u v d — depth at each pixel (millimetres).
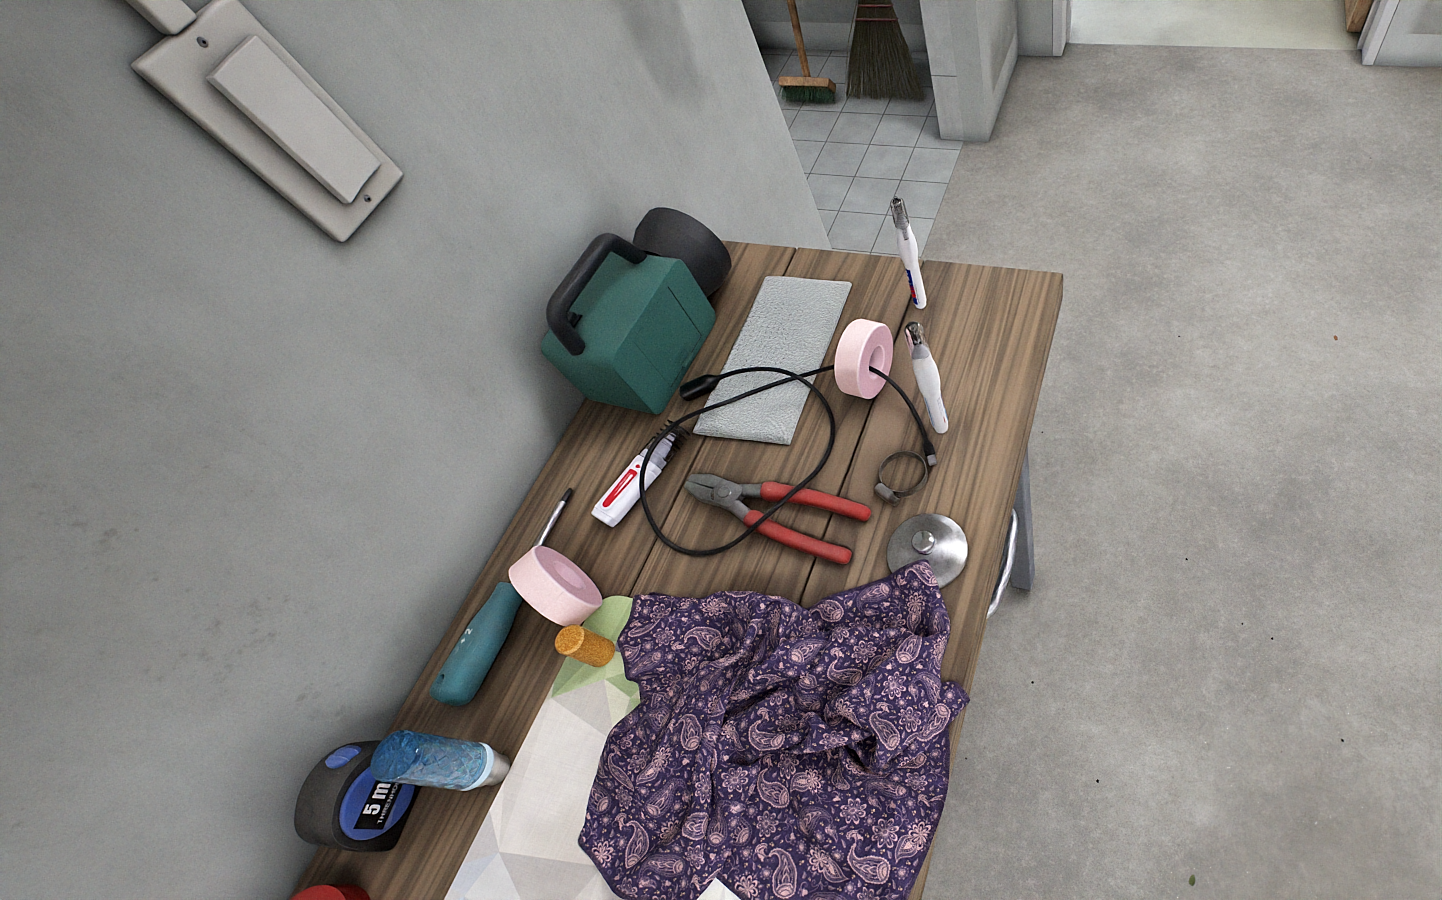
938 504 584
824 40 2388
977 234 1892
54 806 376
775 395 653
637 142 709
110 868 403
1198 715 1242
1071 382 1621
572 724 529
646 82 707
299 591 475
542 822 497
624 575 588
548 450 663
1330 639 1277
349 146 448
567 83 616
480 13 531
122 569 387
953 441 613
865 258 736
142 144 367
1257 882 1112
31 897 374
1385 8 1899
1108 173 1945
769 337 689
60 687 371
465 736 537
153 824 419
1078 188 1931
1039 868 1158
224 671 441
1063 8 2125
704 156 815
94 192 354
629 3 669
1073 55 2228
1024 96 2157
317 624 490
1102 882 1138
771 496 593
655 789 476
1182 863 1137
